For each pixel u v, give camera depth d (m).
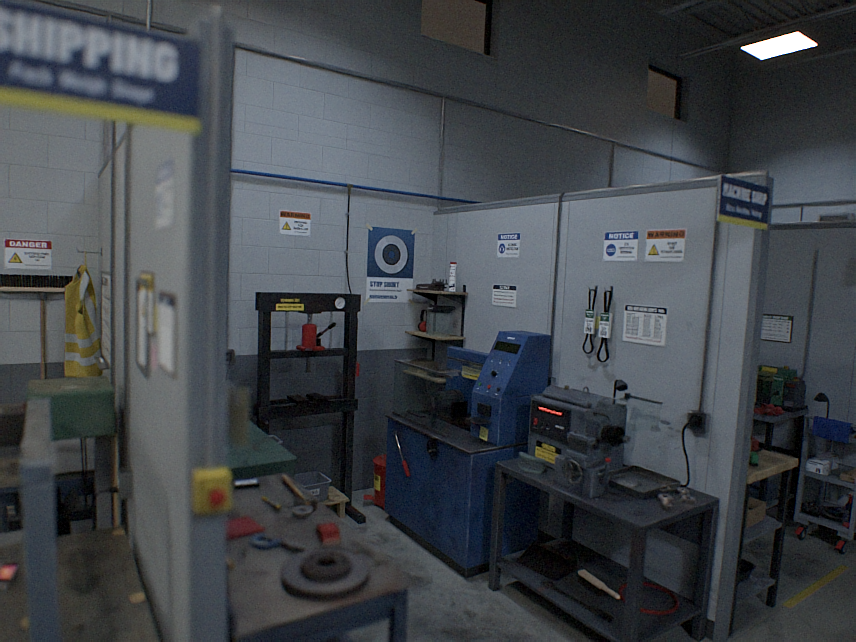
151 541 1.905
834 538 4.240
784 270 4.780
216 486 1.326
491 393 3.568
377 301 4.804
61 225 3.492
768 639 2.971
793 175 6.926
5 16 1.045
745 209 2.592
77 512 3.211
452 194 5.130
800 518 4.211
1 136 3.272
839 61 6.462
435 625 3.018
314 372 4.548
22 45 1.065
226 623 1.425
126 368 2.267
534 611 3.185
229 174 1.328
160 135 1.656
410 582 1.803
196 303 1.315
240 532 2.061
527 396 3.614
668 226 3.155
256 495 2.438
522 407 3.597
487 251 4.440
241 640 1.507
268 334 3.941
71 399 2.268
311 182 4.382
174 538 1.550
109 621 1.667
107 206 3.058
